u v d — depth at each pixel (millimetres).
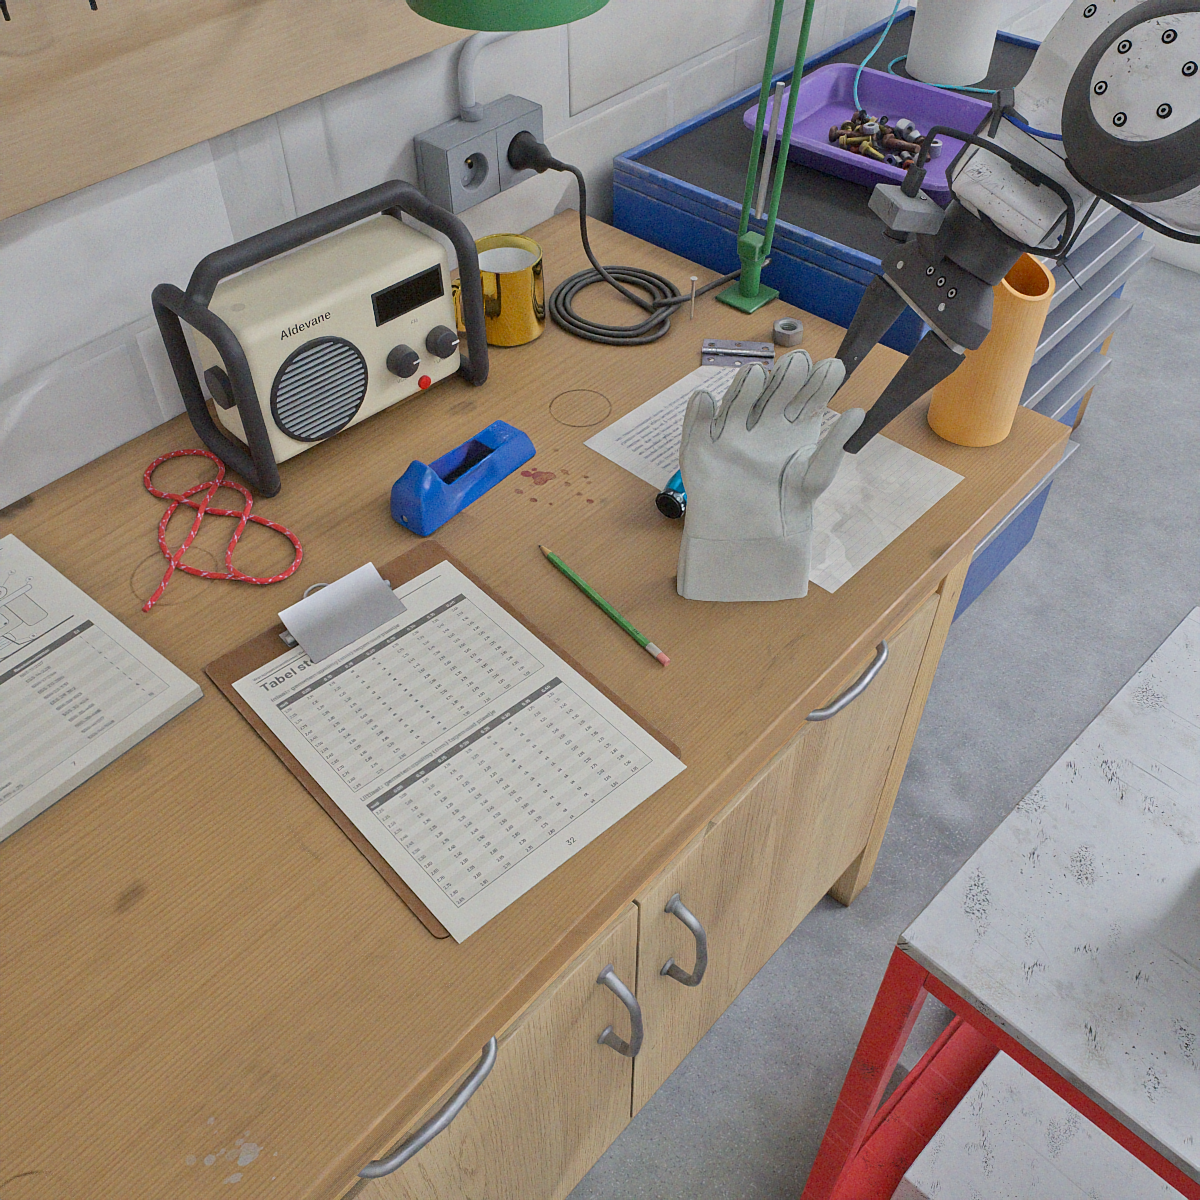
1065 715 2021
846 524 1035
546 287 1318
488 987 736
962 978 805
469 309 1113
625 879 796
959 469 1089
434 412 1156
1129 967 810
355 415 1100
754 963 1462
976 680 2078
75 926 768
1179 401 2650
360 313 1041
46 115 887
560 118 1369
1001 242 753
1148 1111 742
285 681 908
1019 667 2099
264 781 847
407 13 1087
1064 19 705
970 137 705
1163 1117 739
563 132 1384
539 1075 1027
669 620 956
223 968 746
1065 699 2046
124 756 864
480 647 931
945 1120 1334
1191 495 2423
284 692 900
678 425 1137
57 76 879
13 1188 655
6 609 953
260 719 883
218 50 965
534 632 944
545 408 1159
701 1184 1495
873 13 1772
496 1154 1045
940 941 824
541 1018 957
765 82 1152
